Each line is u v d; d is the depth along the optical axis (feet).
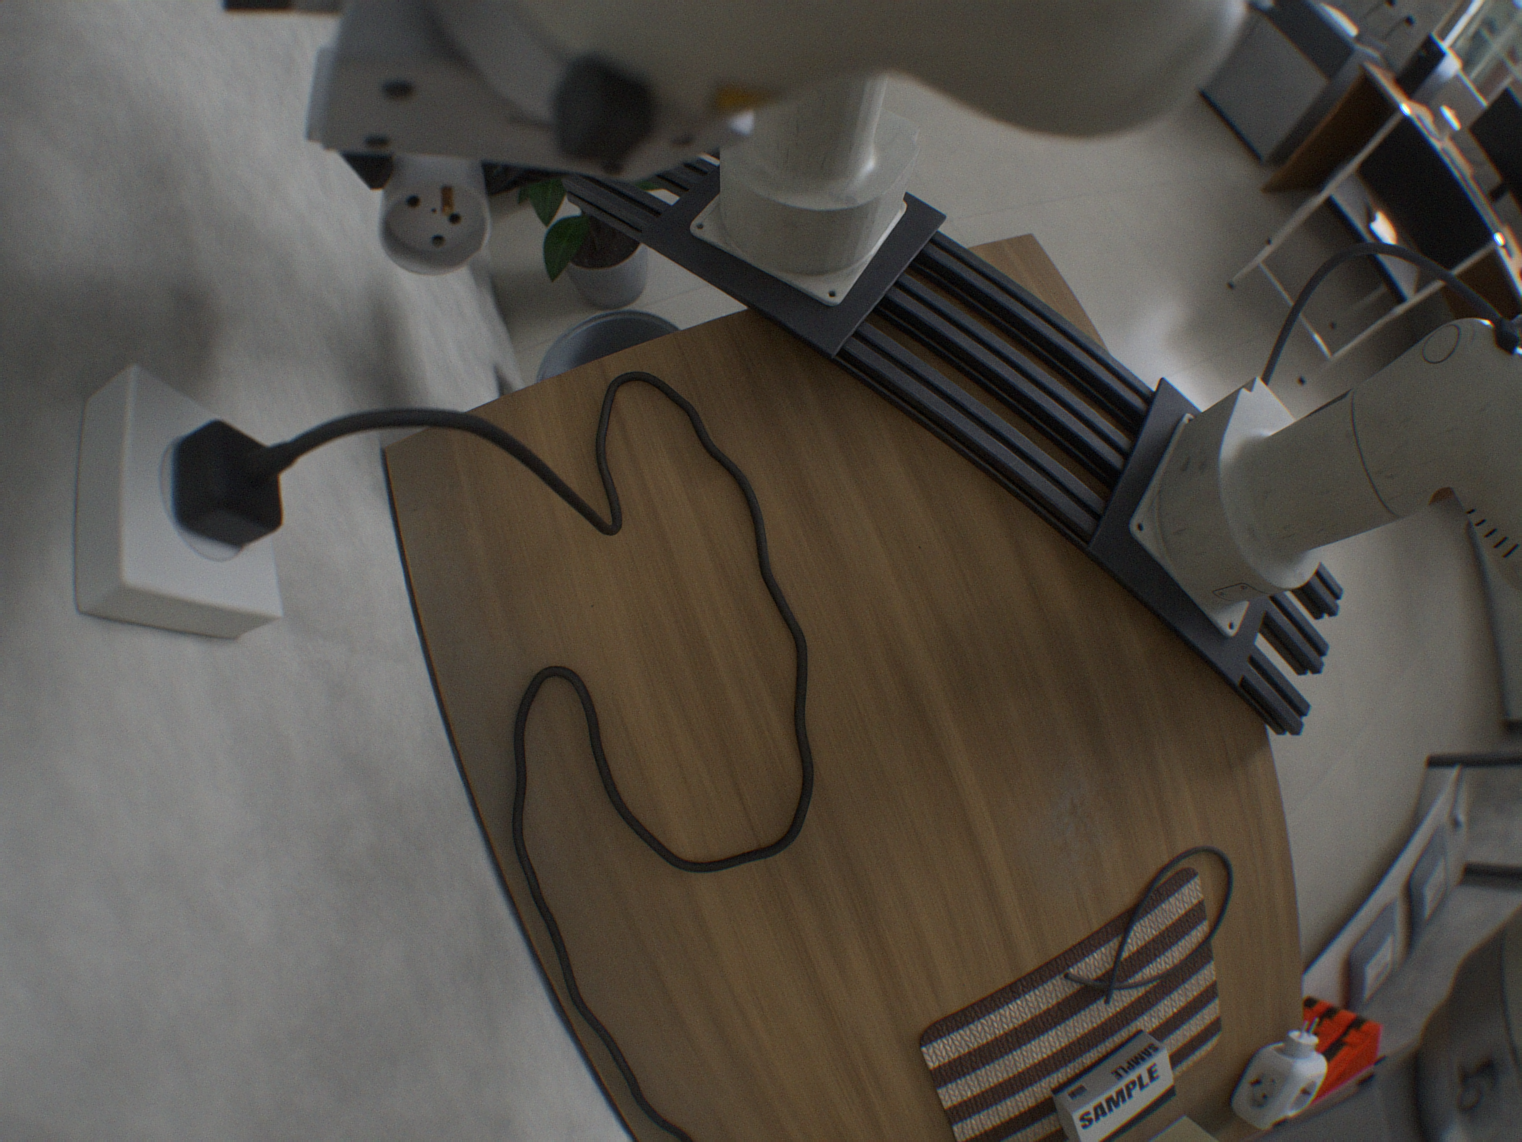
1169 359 4.152
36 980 0.167
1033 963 1.026
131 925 0.306
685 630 1.268
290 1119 0.321
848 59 0.204
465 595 1.297
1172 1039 0.896
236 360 0.848
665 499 1.346
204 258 0.780
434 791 1.057
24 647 0.315
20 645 0.310
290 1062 0.382
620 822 1.160
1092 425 1.275
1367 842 2.845
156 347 0.629
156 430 0.501
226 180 0.870
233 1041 0.333
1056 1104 0.866
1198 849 1.051
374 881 0.739
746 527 1.325
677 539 1.321
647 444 1.382
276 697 0.715
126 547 0.419
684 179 1.488
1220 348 4.190
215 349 0.787
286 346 1.046
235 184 0.906
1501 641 2.921
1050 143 4.842
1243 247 4.550
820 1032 1.010
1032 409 1.317
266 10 0.226
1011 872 1.096
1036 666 1.221
